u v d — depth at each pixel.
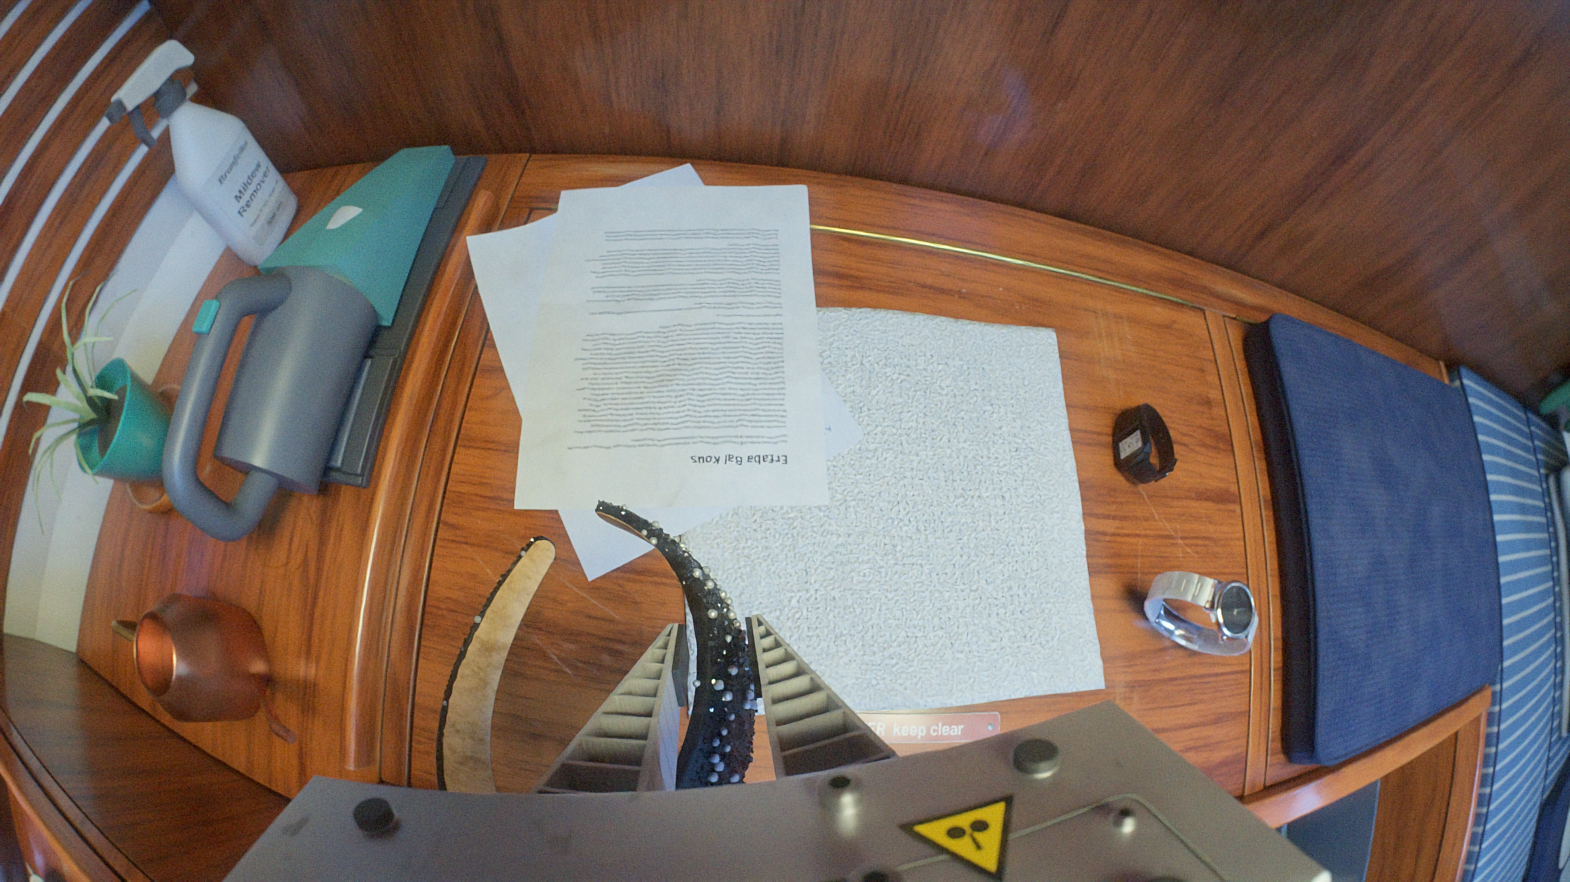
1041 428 0.430
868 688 0.354
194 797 0.191
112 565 0.285
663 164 0.485
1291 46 0.272
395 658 0.325
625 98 0.428
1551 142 0.166
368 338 0.359
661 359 0.416
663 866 0.051
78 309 0.240
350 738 0.277
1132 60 0.339
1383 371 0.470
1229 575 0.412
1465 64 0.184
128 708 0.235
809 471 0.398
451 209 0.437
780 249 0.461
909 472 0.407
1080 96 0.384
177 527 0.317
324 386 0.310
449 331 0.403
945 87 0.401
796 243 0.465
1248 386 0.482
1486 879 0.238
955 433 0.421
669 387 0.408
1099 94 0.378
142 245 0.310
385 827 0.050
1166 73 0.340
